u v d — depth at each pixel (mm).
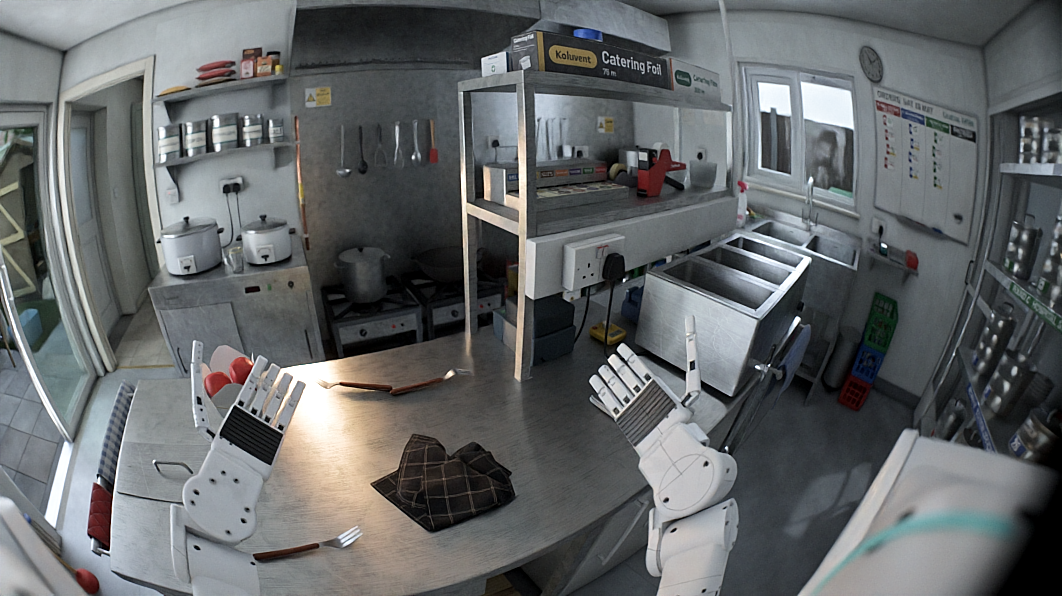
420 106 2533
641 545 857
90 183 2342
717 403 639
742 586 386
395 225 2635
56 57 1130
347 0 1472
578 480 541
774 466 988
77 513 434
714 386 678
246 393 428
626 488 494
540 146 2968
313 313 1896
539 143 2959
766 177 2244
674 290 803
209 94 1929
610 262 776
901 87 602
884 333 804
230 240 2199
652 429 375
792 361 680
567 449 625
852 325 1284
